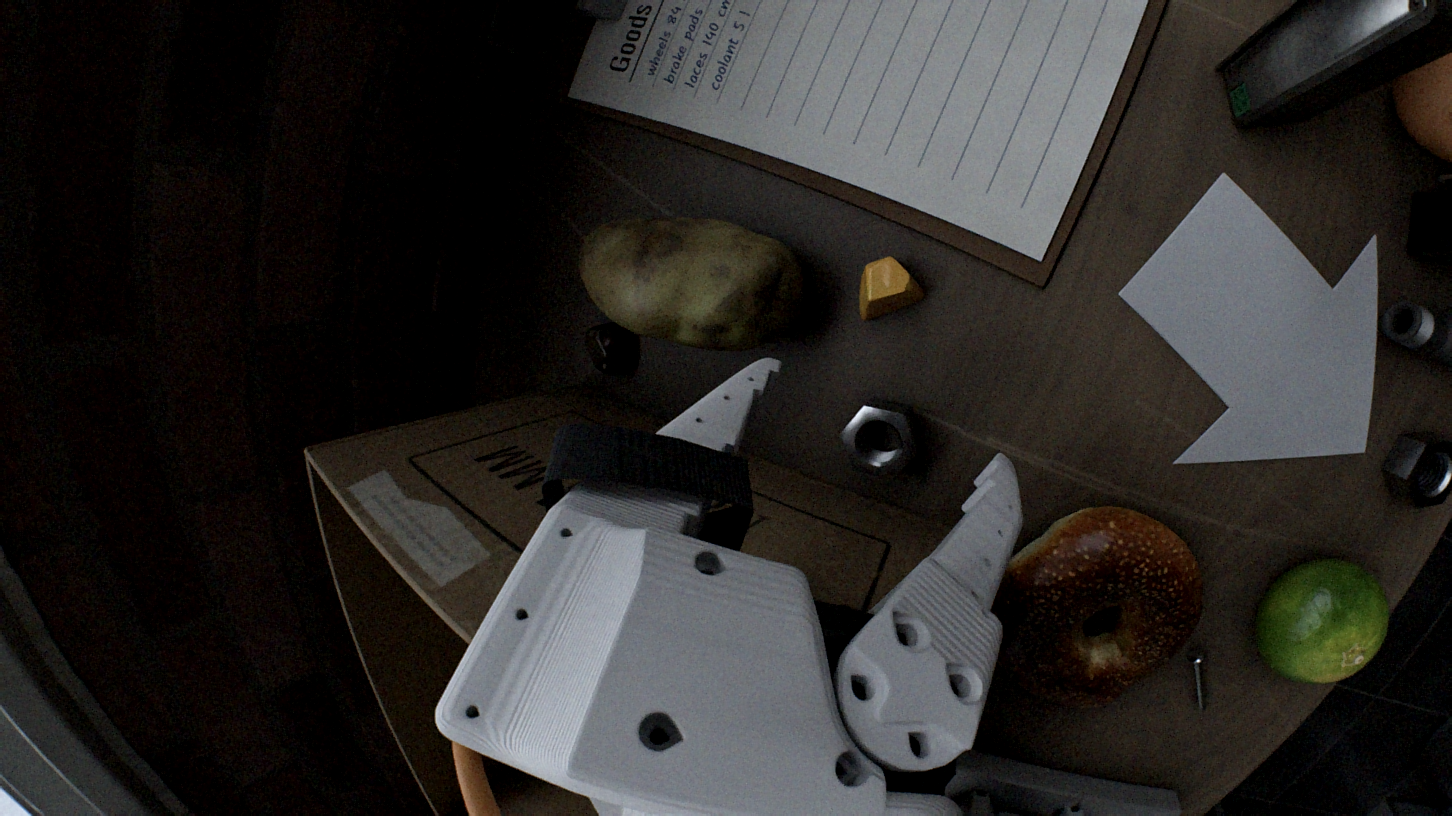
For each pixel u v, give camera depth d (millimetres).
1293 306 139
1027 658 165
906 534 179
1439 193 99
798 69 185
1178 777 172
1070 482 177
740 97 195
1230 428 152
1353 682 714
